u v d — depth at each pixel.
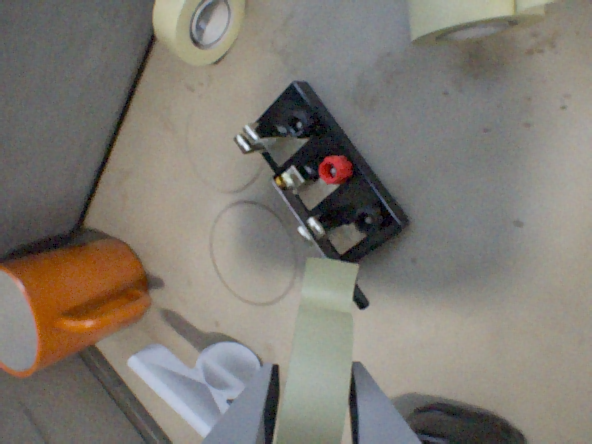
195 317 0.397
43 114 0.330
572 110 0.239
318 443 0.157
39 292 0.346
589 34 0.230
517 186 0.257
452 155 0.271
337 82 0.299
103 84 0.349
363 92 0.292
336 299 0.192
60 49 0.307
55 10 0.287
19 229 0.385
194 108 0.361
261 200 0.344
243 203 0.352
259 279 0.356
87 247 0.403
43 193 0.378
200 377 0.345
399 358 0.309
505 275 0.268
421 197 0.284
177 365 0.348
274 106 0.311
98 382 0.472
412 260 0.294
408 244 0.293
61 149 0.361
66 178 0.385
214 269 0.378
